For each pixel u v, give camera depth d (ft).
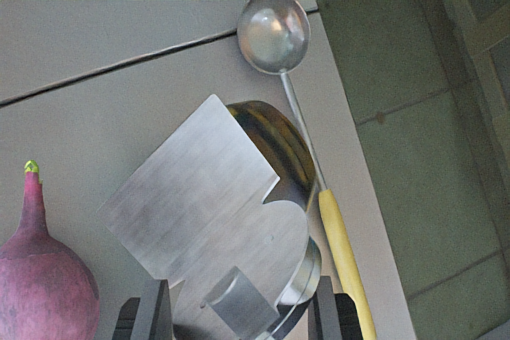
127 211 0.713
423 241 3.724
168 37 1.330
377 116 3.767
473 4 3.820
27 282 0.993
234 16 1.365
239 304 0.535
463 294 3.731
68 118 1.266
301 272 0.596
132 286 1.247
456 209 3.797
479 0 3.750
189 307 0.666
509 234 3.846
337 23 3.803
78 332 1.028
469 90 3.927
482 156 3.882
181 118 1.312
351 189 1.364
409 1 3.927
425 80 3.871
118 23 1.313
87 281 1.064
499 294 3.781
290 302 0.585
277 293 0.571
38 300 0.986
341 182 1.361
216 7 1.360
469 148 3.872
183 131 0.701
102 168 1.267
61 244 1.098
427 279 3.697
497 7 3.588
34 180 1.109
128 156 1.280
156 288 0.621
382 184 3.719
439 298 3.696
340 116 1.381
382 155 3.744
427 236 3.734
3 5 1.270
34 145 1.246
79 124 1.269
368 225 1.360
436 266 3.720
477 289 3.754
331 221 1.288
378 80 3.805
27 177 1.114
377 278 1.349
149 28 1.324
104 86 1.289
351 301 0.611
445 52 3.925
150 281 0.633
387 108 3.792
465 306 3.723
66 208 1.242
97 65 1.292
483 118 3.917
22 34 1.270
